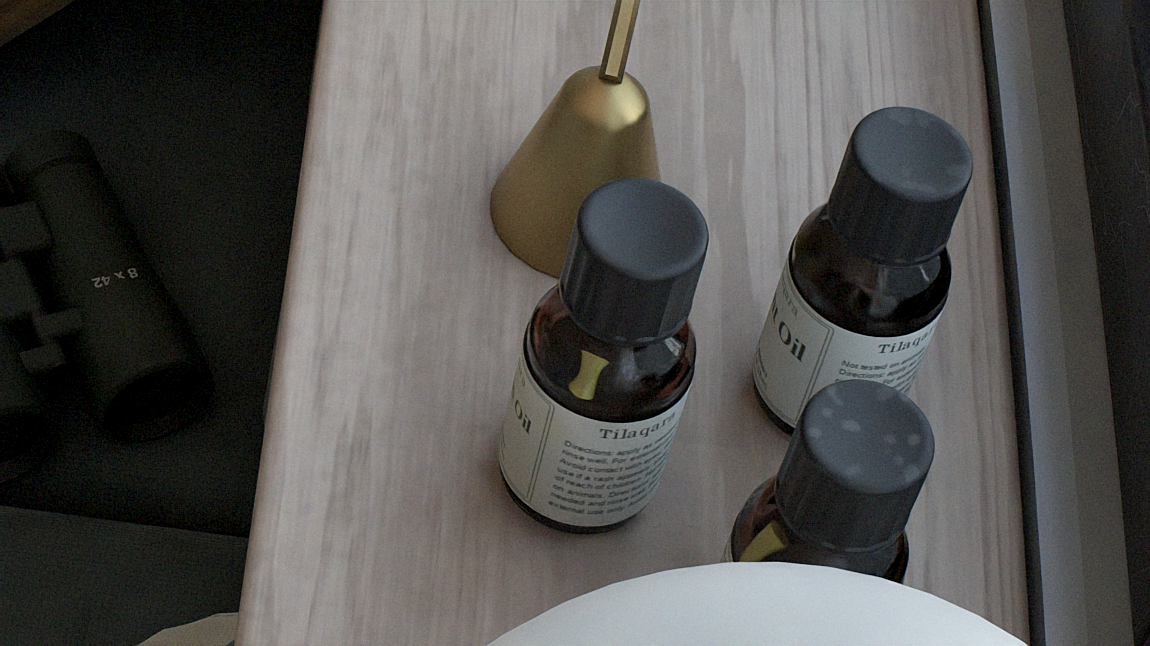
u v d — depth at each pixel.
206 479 1.106
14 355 1.085
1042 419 0.471
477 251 0.492
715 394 0.473
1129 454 0.456
